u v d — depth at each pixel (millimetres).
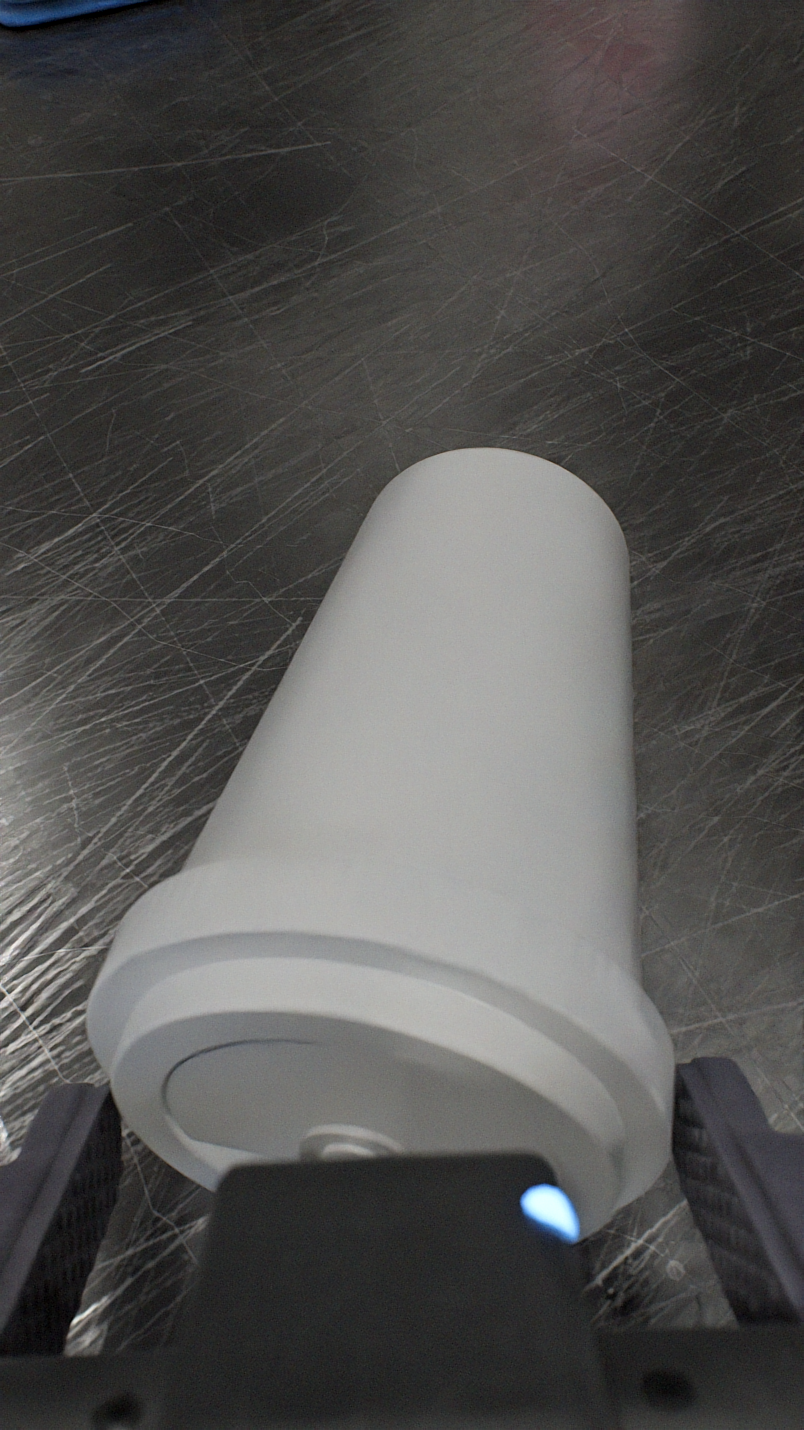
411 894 176
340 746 206
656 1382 119
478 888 179
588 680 232
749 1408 116
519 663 223
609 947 196
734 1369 121
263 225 414
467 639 224
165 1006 185
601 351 382
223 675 312
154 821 289
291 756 210
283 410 366
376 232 413
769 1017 265
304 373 375
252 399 368
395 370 376
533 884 190
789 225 417
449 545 246
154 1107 204
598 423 365
